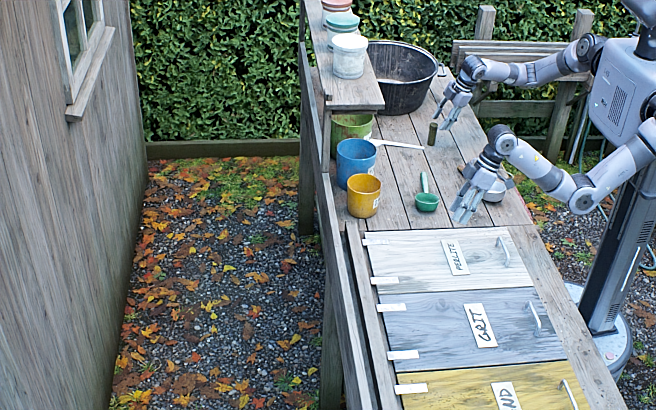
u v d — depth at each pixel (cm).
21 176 160.7
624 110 193.1
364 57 198.4
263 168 379.9
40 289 172.9
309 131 241.8
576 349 170.2
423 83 253.4
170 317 288.8
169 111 387.1
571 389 157.7
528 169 180.4
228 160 385.0
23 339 157.1
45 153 180.8
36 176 172.8
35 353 165.6
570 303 183.5
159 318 288.2
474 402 154.0
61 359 189.0
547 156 390.0
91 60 231.1
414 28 362.6
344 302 160.9
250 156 389.1
